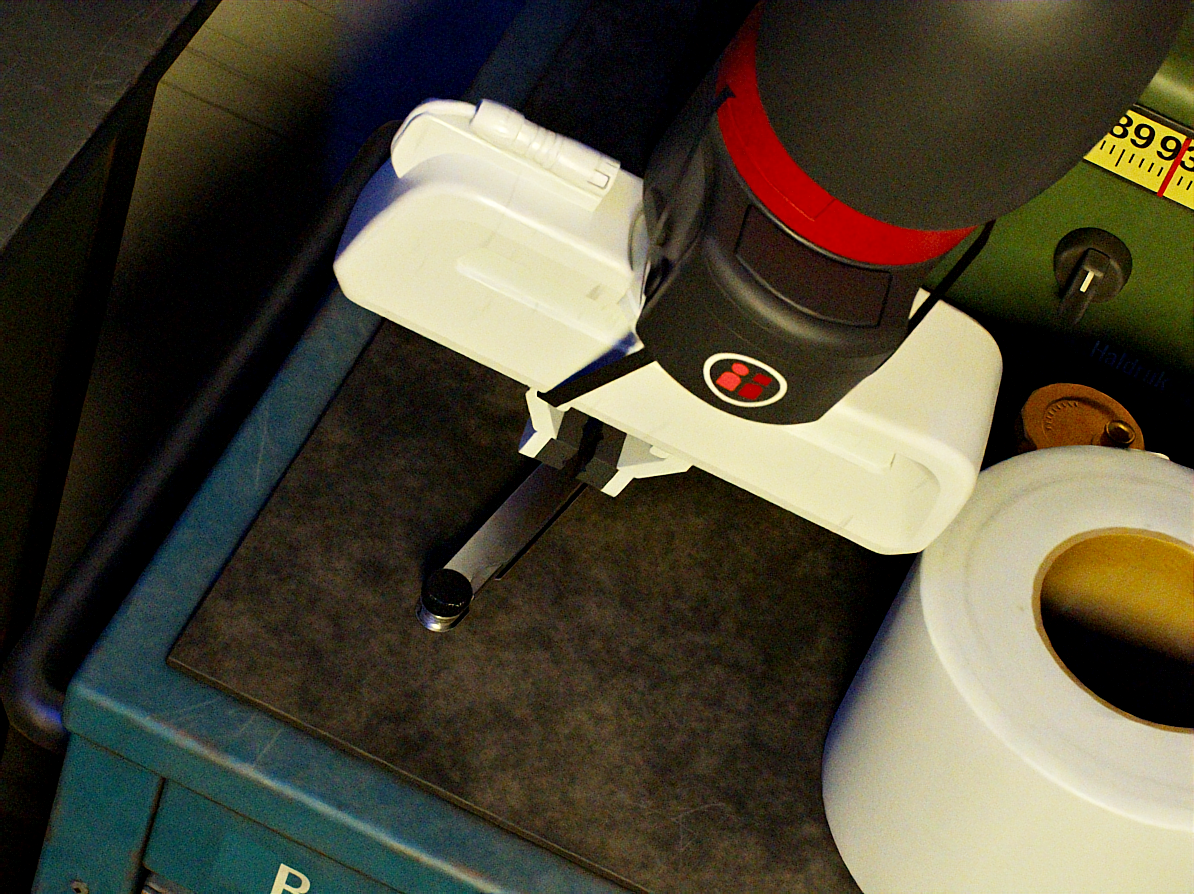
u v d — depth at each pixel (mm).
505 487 1221
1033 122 873
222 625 1149
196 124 1767
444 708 1151
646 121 1363
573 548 1210
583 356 1038
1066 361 1336
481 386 1249
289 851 1145
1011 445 1299
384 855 1121
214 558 1172
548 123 1348
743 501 1246
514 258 1009
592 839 1132
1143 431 1322
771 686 1193
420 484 1211
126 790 1155
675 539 1225
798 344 926
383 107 1715
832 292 928
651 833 1139
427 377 1245
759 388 947
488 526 1192
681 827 1144
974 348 1041
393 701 1147
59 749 1273
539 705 1162
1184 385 1311
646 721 1169
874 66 873
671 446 1063
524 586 1193
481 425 1237
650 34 1397
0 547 1864
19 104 1423
